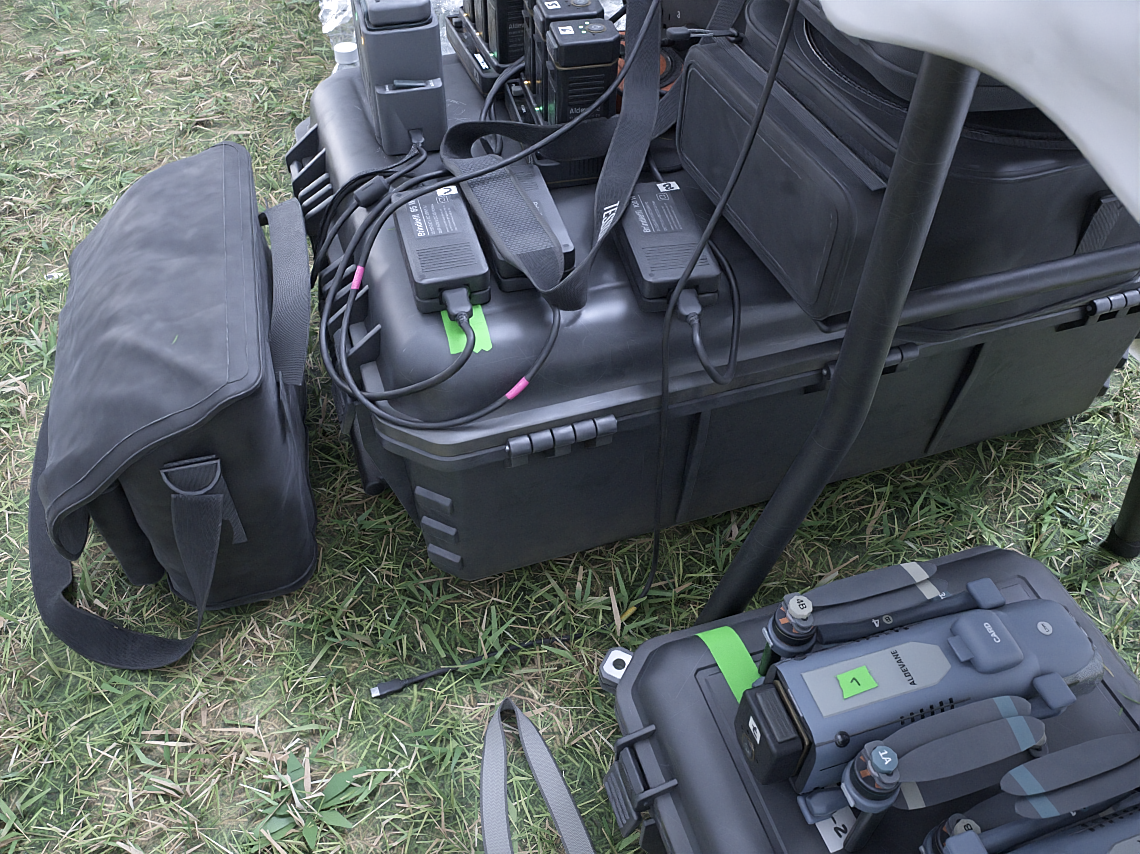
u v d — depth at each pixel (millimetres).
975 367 865
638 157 792
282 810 741
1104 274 598
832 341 772
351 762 784
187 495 726
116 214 881
